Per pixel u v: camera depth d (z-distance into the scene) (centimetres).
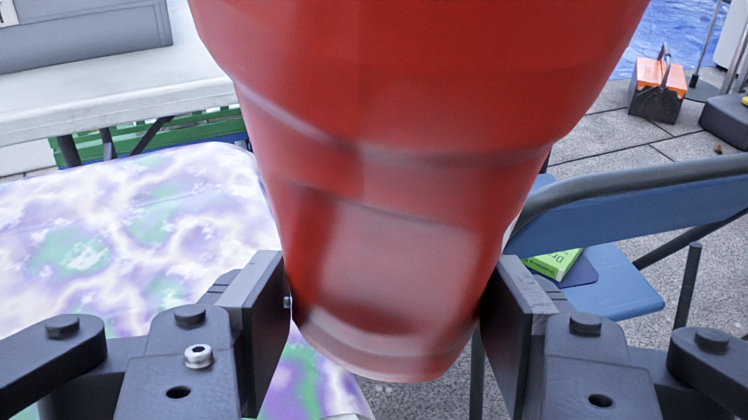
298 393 34.0
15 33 74.5
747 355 7.0
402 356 11.1
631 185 45.9
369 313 10.0
